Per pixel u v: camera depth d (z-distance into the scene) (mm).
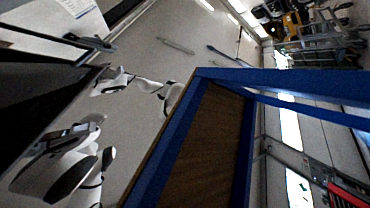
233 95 378
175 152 171
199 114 260
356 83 87
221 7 5646
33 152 232
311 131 4308
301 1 2037
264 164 4727
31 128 166
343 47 1176
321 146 3940
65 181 269
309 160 3974
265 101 377
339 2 1404
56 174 274
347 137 3679
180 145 179
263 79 142
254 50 7636
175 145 173
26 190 249
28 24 615
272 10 5113
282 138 4770
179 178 197
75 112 1603
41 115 174
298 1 2037
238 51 5839
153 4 2920
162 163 155
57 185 262
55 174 273
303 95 116
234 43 5728
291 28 3291
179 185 194
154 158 165
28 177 258
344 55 1403
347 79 92
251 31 8019
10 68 82
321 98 105
